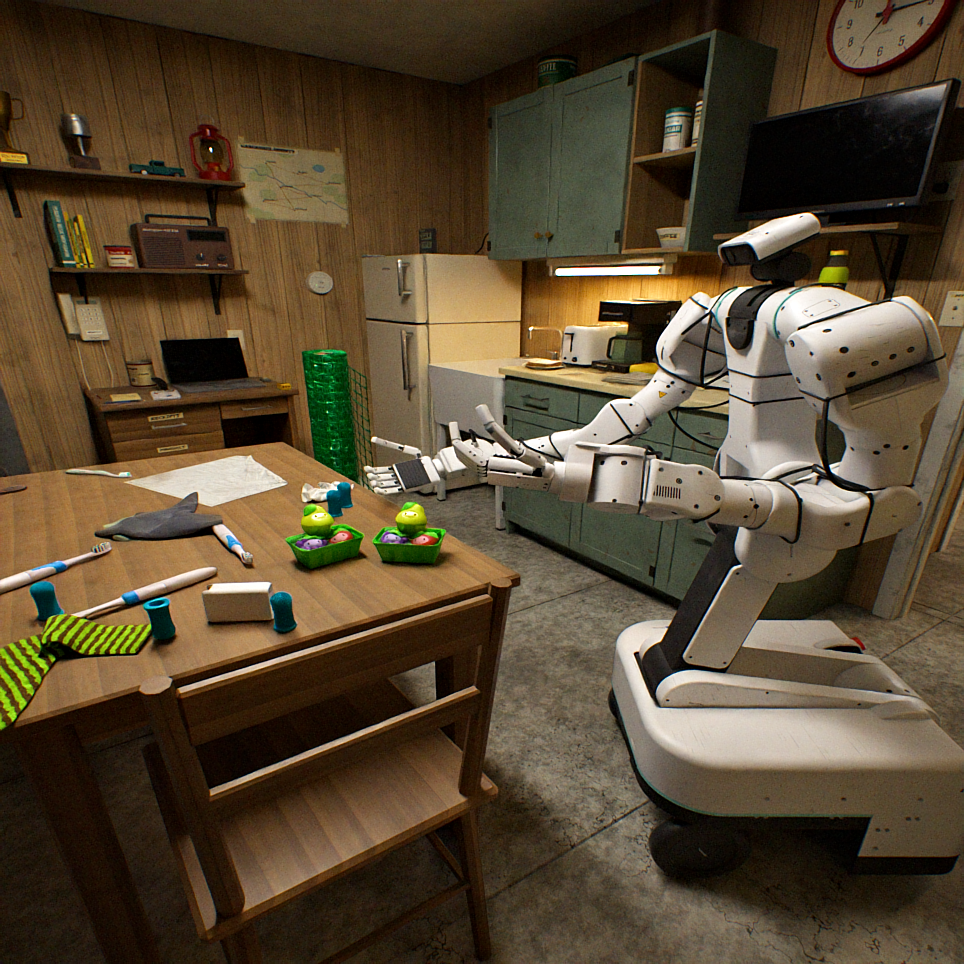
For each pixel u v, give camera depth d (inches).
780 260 36.01
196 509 53.26
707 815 44.64
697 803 44.29
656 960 42.42
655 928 44.53
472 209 135.98
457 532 115.45
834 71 75.02
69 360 108.69
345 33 102.29
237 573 41.54
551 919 45.14
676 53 79.14
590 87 88.41
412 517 42.92
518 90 116.52
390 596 38.55
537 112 97.58
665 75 84.57
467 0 90.24
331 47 108.37
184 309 115.57
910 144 65.19
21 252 100.02
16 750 29.76
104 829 33.66
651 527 84.75
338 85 116.24
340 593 38.90
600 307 95.14
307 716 42.89
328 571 41.87
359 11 94.01
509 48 108.54
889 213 74.15
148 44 99.41
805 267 36.09
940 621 85.45
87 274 105.73
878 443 32.55
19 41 91.42
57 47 93.84
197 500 54.14
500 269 122.85
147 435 102.63
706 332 44.34
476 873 39.10
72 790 31.88
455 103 129.23
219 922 29.03
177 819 34.61
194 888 30.66
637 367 91.35
